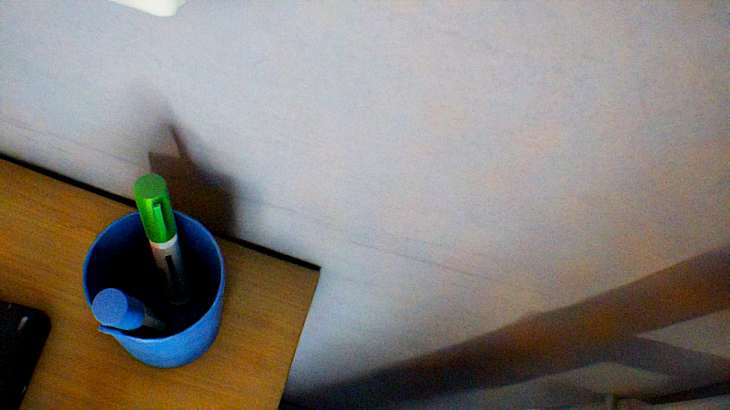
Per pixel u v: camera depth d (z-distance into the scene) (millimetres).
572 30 200
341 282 474
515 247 348
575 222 307
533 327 453
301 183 347
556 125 245
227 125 313
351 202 352
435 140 277
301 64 254
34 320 369
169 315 406
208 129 321
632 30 193
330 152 310
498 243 349
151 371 390
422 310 482
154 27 256
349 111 275
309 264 458
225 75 275
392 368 680
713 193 255
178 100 303
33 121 369
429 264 400
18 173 425
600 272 348
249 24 240
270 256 446
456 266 392
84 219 423
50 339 382
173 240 338
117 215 431
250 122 304
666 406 276
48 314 389
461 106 251
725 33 182
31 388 366
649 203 275
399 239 378
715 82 201
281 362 414
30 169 429
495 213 320
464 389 683
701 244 293
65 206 423
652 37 193
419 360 619
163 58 275
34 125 374
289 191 360
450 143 276
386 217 357
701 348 409
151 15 250
